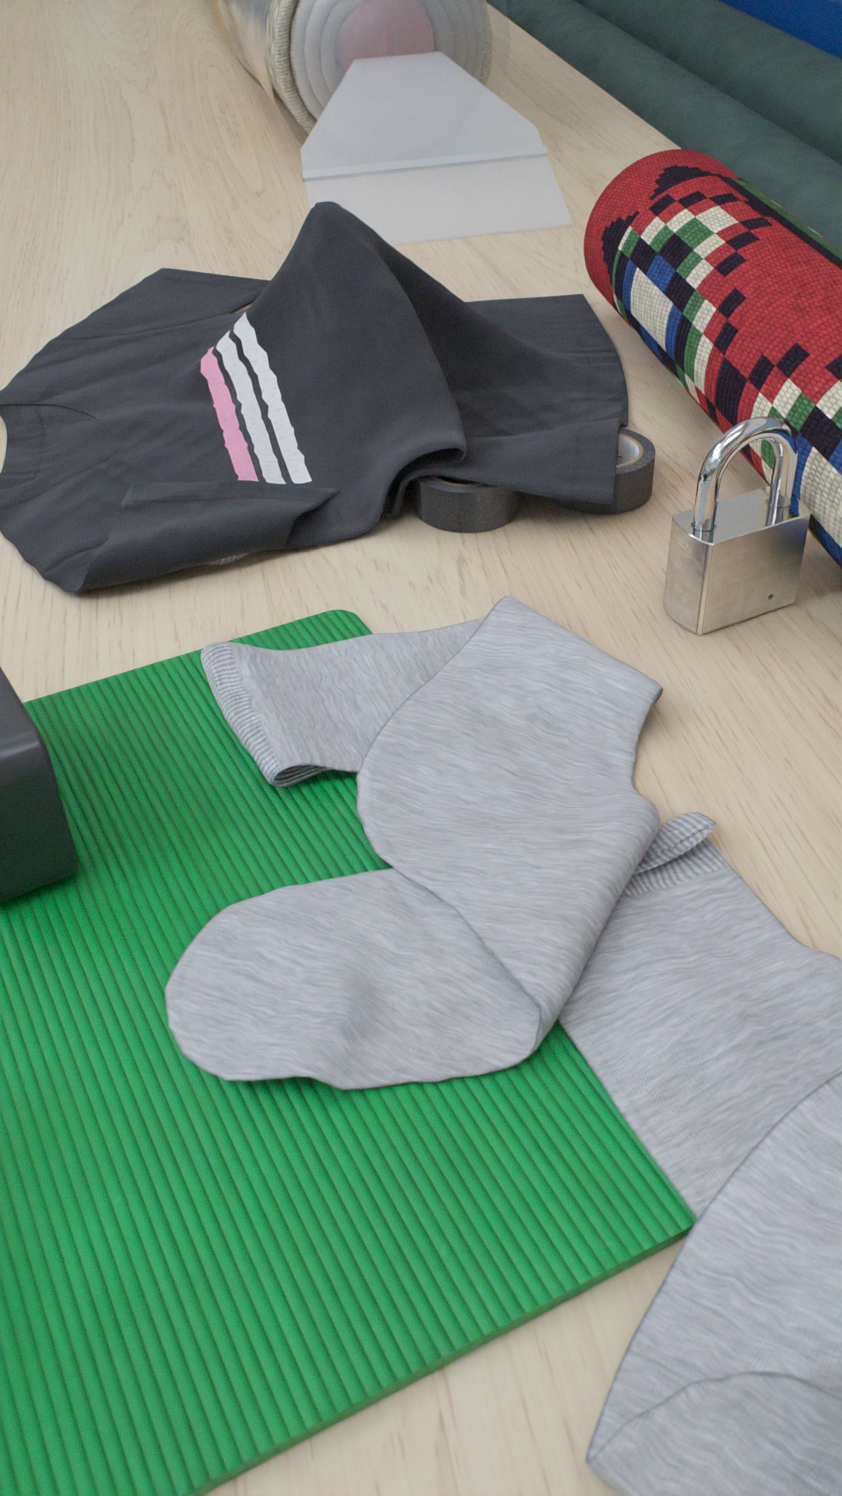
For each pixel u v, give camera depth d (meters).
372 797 0.407
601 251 0.674
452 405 0.568
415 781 0.414
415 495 0.553
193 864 0.392
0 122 1.100
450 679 0.453
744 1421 0.251
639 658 0.475
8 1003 0.352
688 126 1.067
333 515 0.557
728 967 0.352
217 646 0.459
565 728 0.436
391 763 0.419
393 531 0.551
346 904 0.372
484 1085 0.327
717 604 0.478
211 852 0.395
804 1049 0.332
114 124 1.084
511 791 0.409
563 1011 0.342
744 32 1.301
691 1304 0.281
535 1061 0.332
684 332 0.581
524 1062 0.332
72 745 0.438
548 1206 0.301
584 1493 0.257
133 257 0.827
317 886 0.379
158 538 0.517
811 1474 0.250
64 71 1.242
